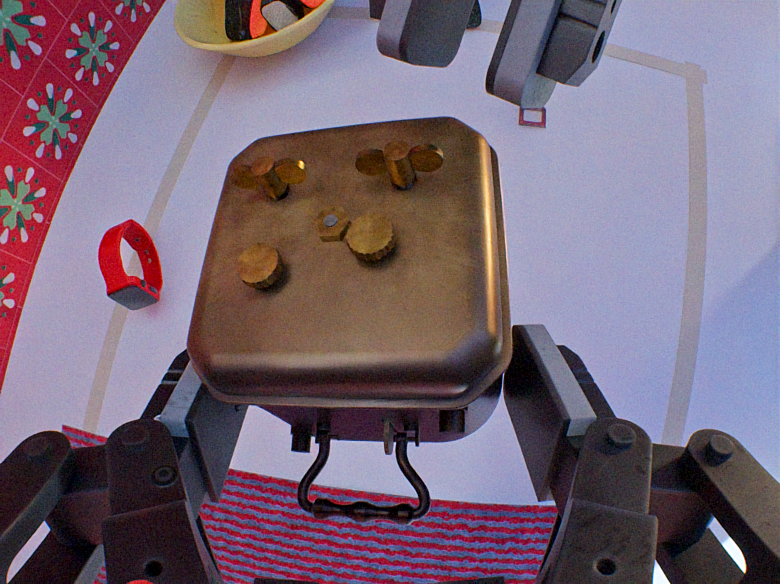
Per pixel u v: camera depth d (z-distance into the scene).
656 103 0.395
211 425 0.087
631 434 0.071
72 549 0.067
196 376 0.089
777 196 0.358
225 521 0.351
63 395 0.401
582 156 0.391
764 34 0.401
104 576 0.348
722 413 0.323
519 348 0.107
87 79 0.448
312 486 0.350
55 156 0.437
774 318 0.334
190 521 0.053
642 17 0.423
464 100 0.419
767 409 0.317
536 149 0.398
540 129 0.402
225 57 0.472
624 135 0.391
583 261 0.369
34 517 0.055
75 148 0.464
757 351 0.330
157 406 0.086
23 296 0.433
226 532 0.348
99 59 0.454
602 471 0.066
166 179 0.441
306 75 0.449
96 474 0.068
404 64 0.437
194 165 0.440
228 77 0.463
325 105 0.436
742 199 0.362
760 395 0.321
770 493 0.057
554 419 0.083
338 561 0.333
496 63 0.071
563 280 0.368
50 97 0.405
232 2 0.414
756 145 0.372
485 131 0.408
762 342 0.331
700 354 0.338
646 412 0.334
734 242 0.355
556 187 0.387
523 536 0.321
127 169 0.453
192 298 0.405
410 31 0.076
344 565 0.332
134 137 0.463
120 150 0.462
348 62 0.446
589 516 0.053
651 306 0.353
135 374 0.395
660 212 0.370
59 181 0.453
